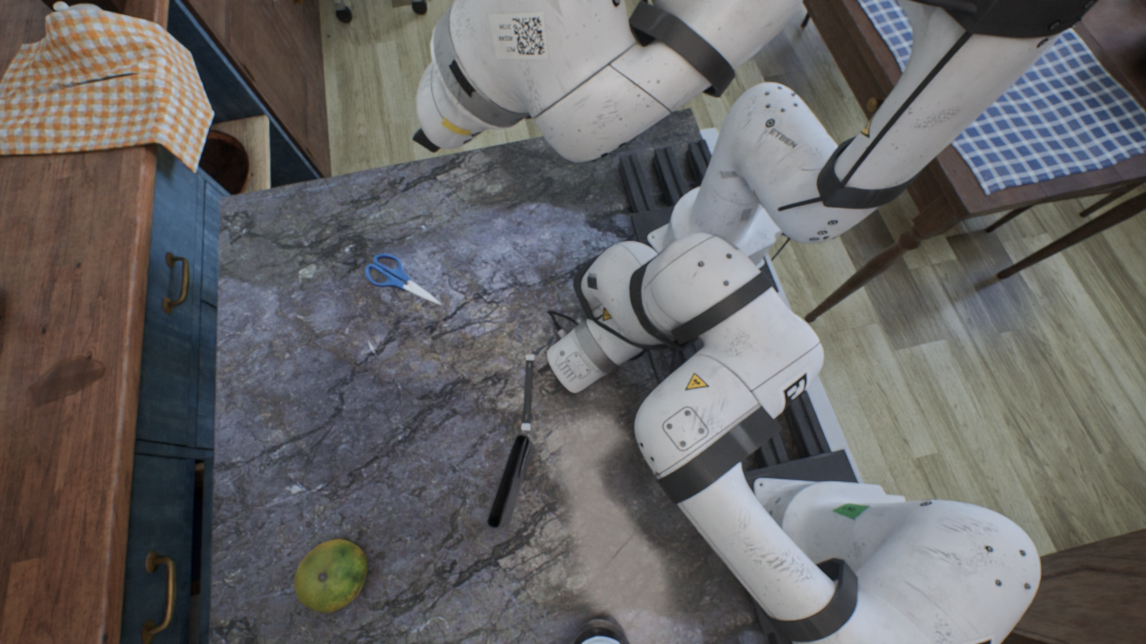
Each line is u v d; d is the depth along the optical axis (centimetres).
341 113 199.9
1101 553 129.1
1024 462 149.2
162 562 70.3
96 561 62.5
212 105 131.8
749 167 45.6
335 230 76.7
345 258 75.0
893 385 158.0
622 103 26.0
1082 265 171.5
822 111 196.6
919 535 33.6
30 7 97.4
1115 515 143.7
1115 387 156.7
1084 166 96.1
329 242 76.0
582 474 63.6
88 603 60.8
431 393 67.5
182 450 81.0
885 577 32.5
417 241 75.8
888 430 153.1
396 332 70.7
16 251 78.3
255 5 153.6
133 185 82.3
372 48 212.0
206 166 131.7
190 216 95.8
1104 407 154.5
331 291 73.1
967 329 164.1
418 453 64.8
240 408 67.2
